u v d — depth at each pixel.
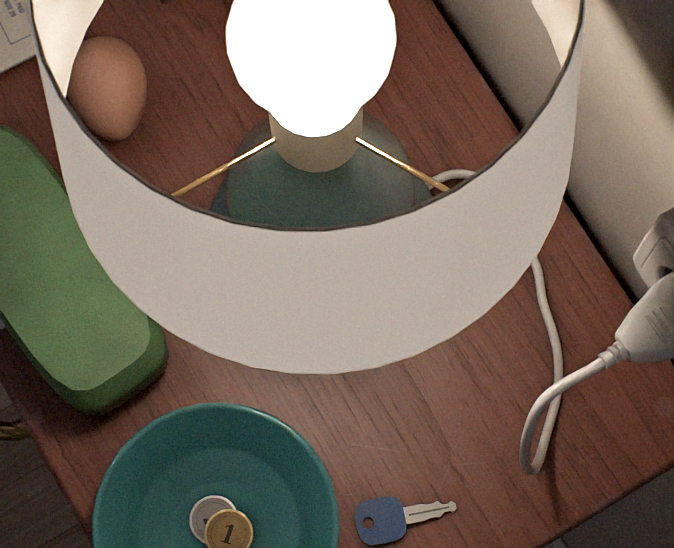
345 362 0.638
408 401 0.849
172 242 0.548
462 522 0.833
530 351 0.855
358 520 0.831
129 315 0.817
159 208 0.523
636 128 0.765
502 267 0.620
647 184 0.792
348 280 0.552
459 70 0.894
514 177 0.541
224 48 0.898
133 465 0.811
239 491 0.830
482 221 0.553
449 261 0.568
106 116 0.855
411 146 0.883
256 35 0.567
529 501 0.836
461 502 0.836
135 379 0.817
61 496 1.637
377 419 0.847
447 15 0.955
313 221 0.721
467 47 0.953
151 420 0.847
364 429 0.845
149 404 0.849
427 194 0.863
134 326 0.815
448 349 0.856
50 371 0.810
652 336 0.697
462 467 0.840
